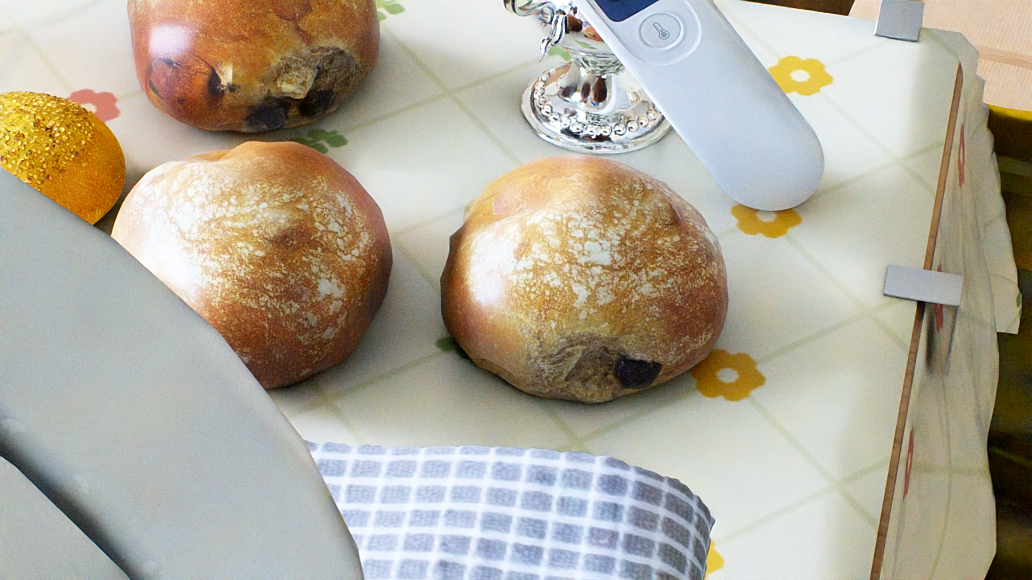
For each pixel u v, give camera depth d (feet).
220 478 0.747
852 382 3.479
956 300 3.594
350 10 3.802
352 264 3.412
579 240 3.365
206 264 3.359
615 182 3.425
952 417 3.740
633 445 3.382
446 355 3.491
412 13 4.035
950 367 3.779
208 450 0.747
